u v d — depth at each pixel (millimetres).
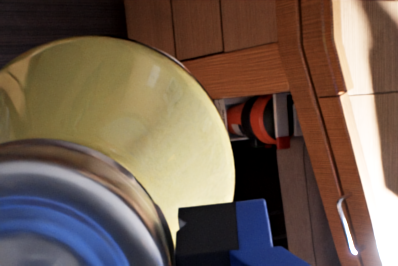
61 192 79
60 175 78
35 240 82
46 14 1428
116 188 82
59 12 1444
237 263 89
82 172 79
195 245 93
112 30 1522
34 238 82
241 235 94
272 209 1538
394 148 1036
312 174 1335
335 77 934
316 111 1006
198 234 95
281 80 1040
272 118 1281
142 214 83
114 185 83
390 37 990
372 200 1026
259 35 1070
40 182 78
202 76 1238
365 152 1000
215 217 99
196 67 1249
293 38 969
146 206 89
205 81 1232
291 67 1000
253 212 99
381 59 987
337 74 927
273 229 1559
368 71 975
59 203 79
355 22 944
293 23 962
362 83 972
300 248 1414
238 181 1627
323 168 1062
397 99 1021
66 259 83
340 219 1036
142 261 83
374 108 995
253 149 1531
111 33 1522
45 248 82
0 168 77
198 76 1250
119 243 82
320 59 940
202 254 91
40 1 1416
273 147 1463
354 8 938
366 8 952
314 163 1075
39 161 78
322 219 1367
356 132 981
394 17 988
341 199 1025
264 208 100
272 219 1550
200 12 1205
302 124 1049
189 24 1246
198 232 95
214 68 1197
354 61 955
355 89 966
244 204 101
